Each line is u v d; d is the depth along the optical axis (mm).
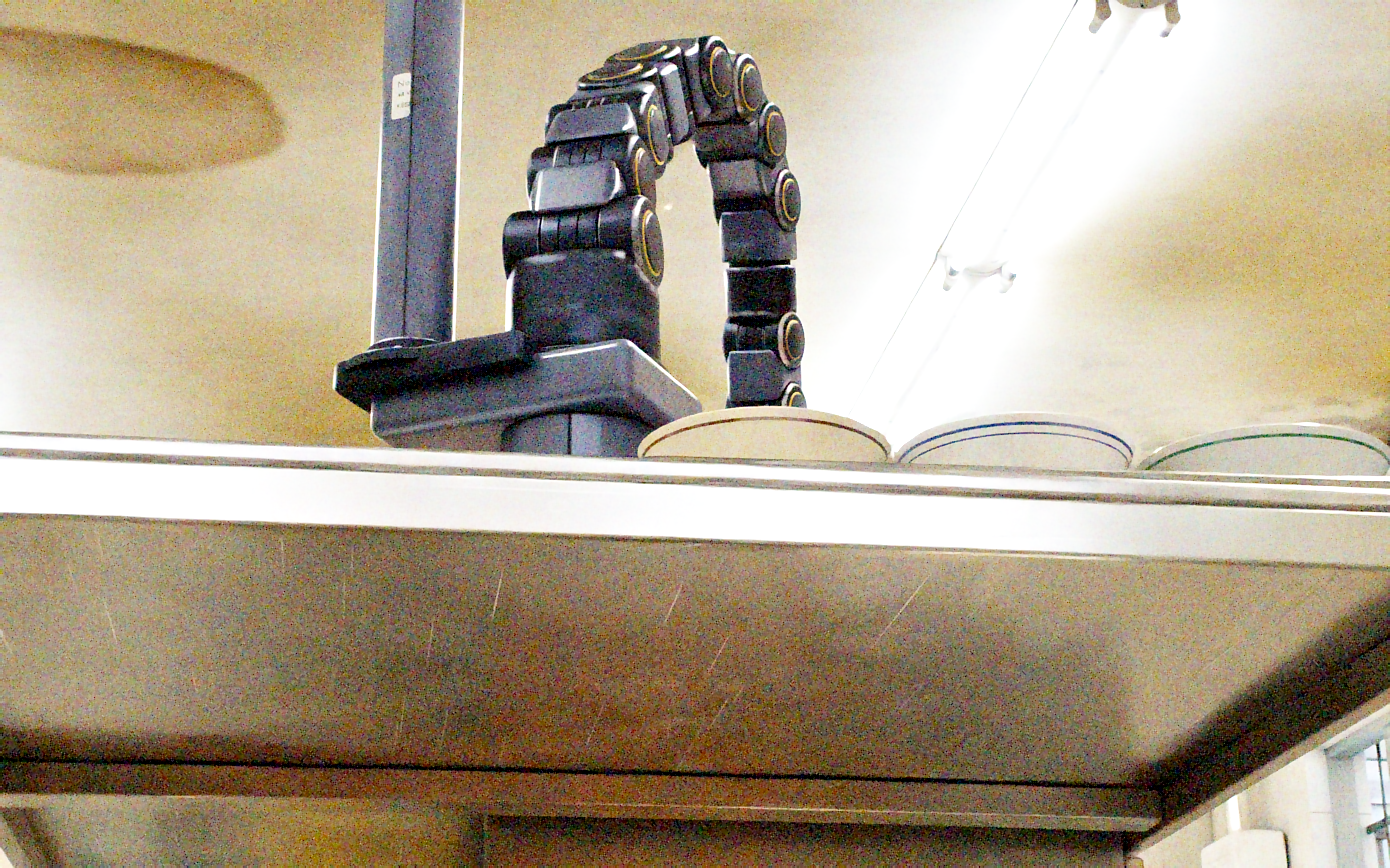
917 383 6420
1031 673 1377
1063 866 1718
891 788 1633
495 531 1049
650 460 1070
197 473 1039
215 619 1266
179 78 4969
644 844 1682
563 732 1506
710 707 1449
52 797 1562
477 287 5948
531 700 1431
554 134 1588
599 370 1447
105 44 4842
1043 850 1720
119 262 5808
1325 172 5393
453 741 1527
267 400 6657
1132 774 1622
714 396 6642
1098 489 1094
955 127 5177
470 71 4940
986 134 5208
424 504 1048
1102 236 5692
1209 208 5557
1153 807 1654
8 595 1223
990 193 5418
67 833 1785
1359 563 1099
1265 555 1094
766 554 1167
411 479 1051
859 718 1476
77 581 1202
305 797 1578
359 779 1586
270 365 6419
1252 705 1447
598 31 4791
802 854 1695
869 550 1071
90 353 6338
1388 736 7153
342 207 5528
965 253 5601
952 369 6269
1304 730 1415
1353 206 5555
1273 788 7804
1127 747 1549
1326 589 1224
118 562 1173
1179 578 1206
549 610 1255
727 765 1595
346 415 6766
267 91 5019
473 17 4740
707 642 1314
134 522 1030
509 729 1498
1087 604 1248
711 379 6524
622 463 1067
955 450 1187
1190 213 5581
